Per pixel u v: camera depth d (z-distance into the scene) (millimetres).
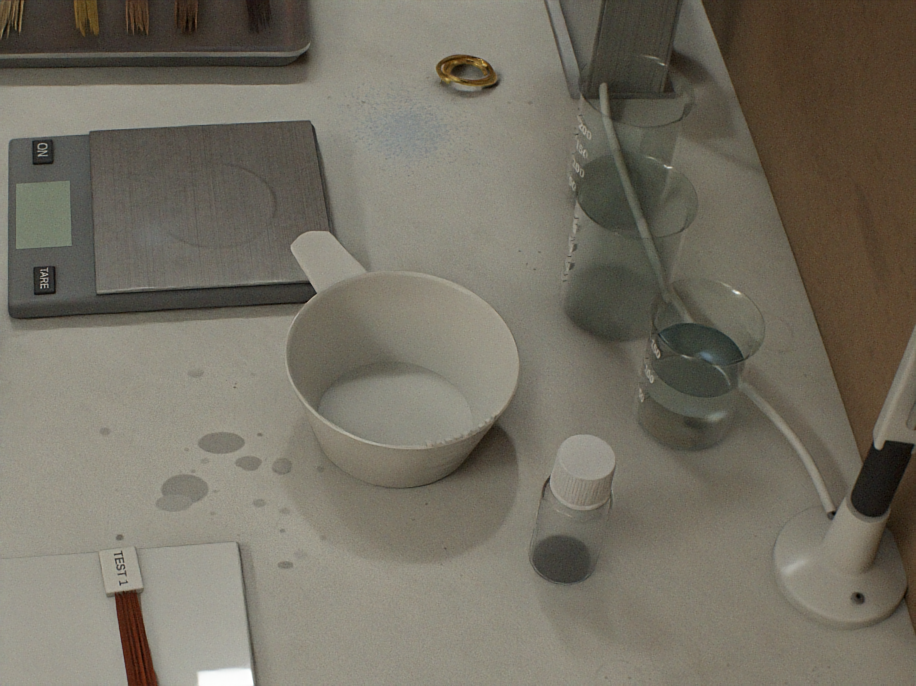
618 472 1035
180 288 1091
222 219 1128
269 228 1124
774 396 1076
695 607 976
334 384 1066
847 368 1067
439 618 968
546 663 952
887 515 944
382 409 1055
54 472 1023
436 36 1283
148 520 1004
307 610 969
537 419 1059
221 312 1105
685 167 1204
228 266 1102
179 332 1094
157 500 1013
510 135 1217
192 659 939
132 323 1097
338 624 964
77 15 1279
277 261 1106
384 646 956
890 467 909
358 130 1215
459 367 1062
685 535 1008
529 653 955
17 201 1139
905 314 974
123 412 1053
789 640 964
